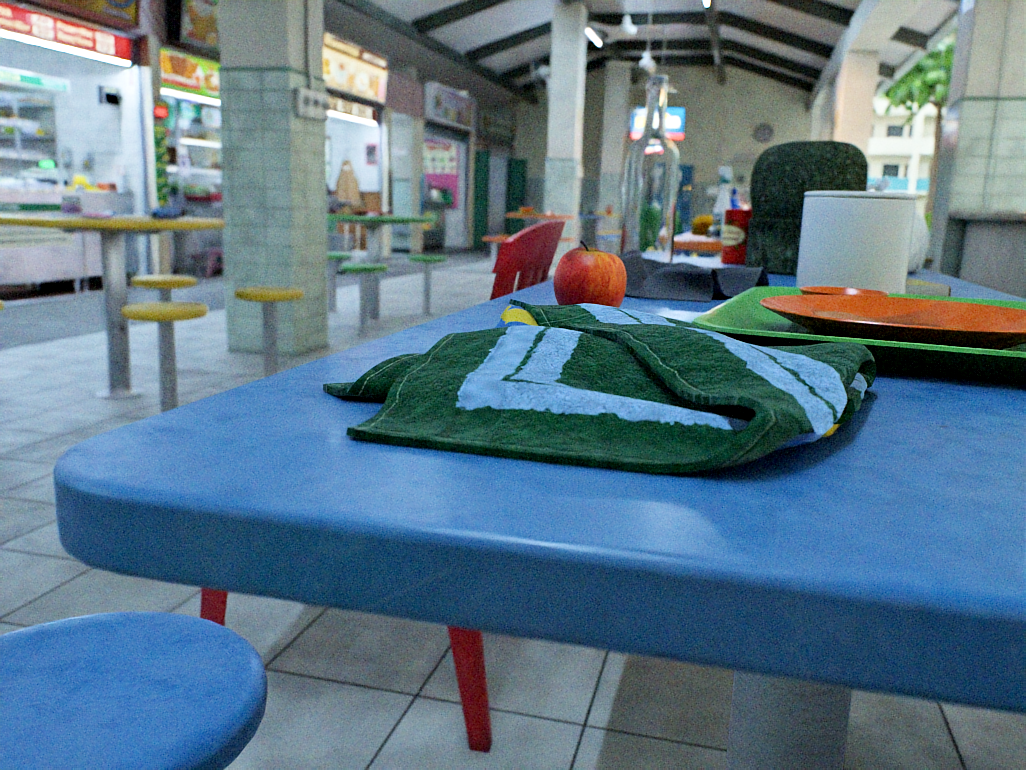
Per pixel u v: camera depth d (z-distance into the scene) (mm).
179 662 771
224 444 364
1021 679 240
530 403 390
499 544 274
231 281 4818
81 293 7434
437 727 1448
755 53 15884
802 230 1003
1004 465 372
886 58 13001
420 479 327
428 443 367
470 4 12284
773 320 805
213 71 8927
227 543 298
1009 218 3805
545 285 1152
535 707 1515
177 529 302
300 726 1438
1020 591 245
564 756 1383
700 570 259
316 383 491
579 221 13820
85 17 7045
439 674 1611
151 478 318
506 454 357
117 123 7944
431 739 1415
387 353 596
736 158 18953
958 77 4939
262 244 4729
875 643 249
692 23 13923
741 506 309
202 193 9562
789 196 1444
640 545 270
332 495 306
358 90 11699
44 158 7332
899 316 772
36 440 3030
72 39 7058
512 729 1450
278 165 4621
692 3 13364
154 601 1862
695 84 18886
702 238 3445
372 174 13128
